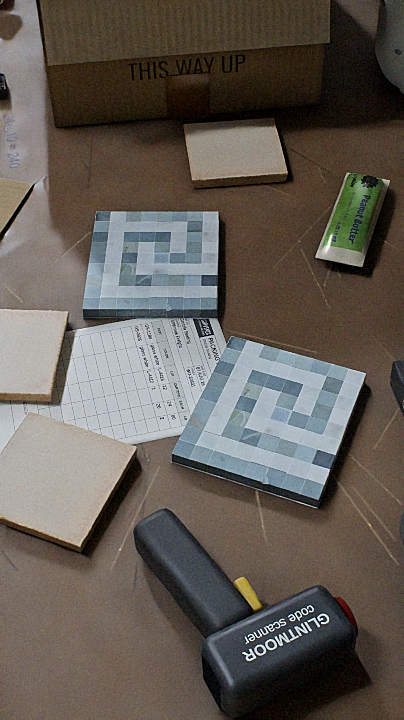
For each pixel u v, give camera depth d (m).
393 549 0.755
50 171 1.069
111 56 1.019
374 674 0.690
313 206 1.022
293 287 0.944
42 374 0.860
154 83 1.093
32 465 0.797
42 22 1.025
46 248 0.987
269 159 1.056
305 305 0.928
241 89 1.112
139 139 1.104
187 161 1.076
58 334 0.891
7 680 0.692
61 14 0.992
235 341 0.882
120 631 0.714
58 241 0.994
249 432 0.815
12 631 0.716
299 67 1.100
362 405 0.848
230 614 0.680
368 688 0.683
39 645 0.708
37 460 0.800
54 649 0.706
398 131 1.105
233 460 0.797
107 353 0.892
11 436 0.832
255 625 0.670
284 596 0.731
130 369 0.879
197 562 0.709
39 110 1.144
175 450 0.804
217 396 0.841
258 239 0.990
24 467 0.796
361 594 0.730
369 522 0.771
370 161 1.070
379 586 0.735
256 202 1.028
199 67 1.085
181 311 0.912
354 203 0.980
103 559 0.754
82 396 0.860
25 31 1.259
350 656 0.682
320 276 0.954
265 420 0.823
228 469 0.791
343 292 0.939
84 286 0.950
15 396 0.850
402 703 0.676
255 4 1.008
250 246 0.984
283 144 1.093
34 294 0.944
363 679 0.688
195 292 0.925
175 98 1.109
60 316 0.906
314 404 0.834
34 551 0.759
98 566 0.750
